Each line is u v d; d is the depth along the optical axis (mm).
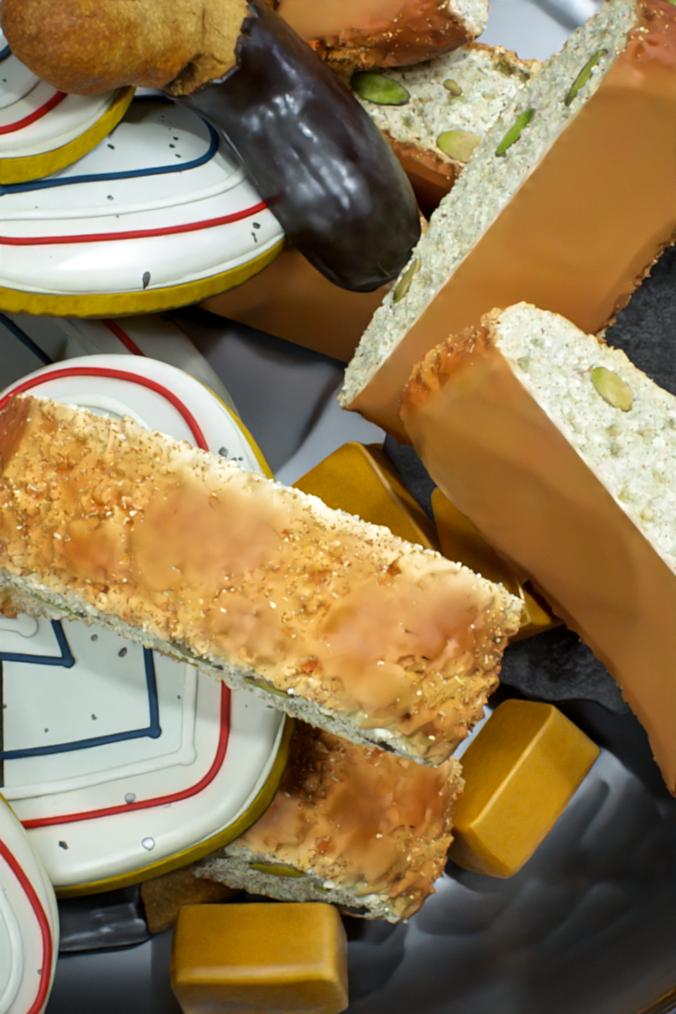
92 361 481
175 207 494
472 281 482
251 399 544
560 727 500
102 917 496
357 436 541
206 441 470
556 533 475
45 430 455
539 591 485
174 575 434
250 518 434
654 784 516
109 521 440
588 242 476
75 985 507
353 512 504
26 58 467
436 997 499
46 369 483
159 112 509
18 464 454
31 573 452
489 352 464
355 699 430
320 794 475
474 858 499
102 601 440
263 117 498
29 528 450
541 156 467
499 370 463
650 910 494
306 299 529
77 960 509
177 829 452
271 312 537
